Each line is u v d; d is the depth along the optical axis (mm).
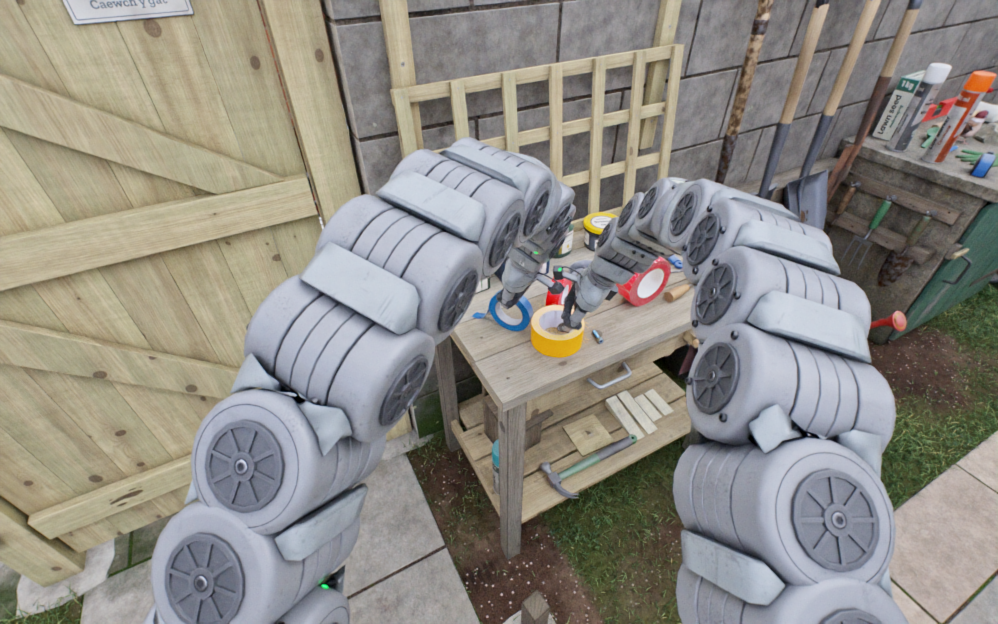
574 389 1046
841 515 276
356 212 335
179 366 1193
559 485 1363
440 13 970
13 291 954
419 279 313
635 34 1209
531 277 827
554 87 1123
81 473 1259
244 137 992
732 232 400
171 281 1088
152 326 1126
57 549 1338
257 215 1067
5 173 847
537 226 512
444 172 373
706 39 1325
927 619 1285
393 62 953
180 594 295
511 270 824
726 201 422
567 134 1214
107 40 811
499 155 437
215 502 297
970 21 1906
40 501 1249
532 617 1090
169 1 817
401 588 1369
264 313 310
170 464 1362
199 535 293
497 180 384
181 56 869
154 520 1471
